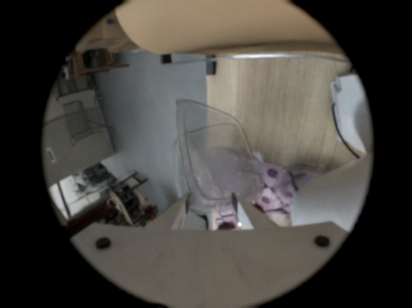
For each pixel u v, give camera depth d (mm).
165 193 3192
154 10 133
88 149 3637
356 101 194
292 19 96
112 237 57
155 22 148
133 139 3043
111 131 3760
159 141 2421
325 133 305
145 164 3196
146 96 2123
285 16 95
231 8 106
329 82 262
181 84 1623
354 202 89
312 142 330
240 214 143
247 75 358
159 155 2623
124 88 2430
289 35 120
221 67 390
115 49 1298
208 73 401
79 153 3467
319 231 58
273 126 373
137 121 2607
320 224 63
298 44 170
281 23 105
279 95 333
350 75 185
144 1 128
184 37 161
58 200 5058
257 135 410
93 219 4172
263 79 340
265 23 111
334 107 270
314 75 274
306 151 346
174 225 110
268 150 409
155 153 2686
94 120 3596
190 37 159
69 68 1690
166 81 1745
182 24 140
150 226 100
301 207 129
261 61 325
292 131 349
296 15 90
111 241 54
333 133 294
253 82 357
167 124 2091
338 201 101
